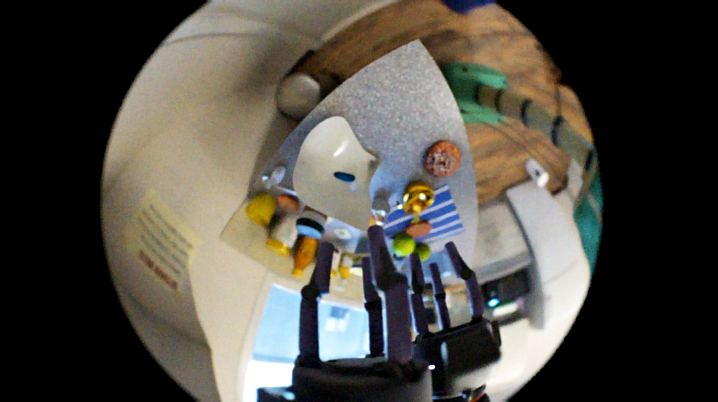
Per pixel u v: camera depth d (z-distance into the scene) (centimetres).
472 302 7.7
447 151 19.1
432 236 40.2
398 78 13.9
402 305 5.5
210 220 30.4
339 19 35.3
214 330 16.9
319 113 20.1
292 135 23.8
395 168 25.7
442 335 6.3
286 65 55.0
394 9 23.8
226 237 33.0
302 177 20.9
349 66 66.3
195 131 27.5
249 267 36.4
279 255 46.1
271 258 43.2
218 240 31.0
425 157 22.5
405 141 21.3
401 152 23.0
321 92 55.2
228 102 40.0
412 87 14.4
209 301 20.9
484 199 122.8
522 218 71.8
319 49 56.4
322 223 28.5
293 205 38.8
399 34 40.7
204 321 16.0
